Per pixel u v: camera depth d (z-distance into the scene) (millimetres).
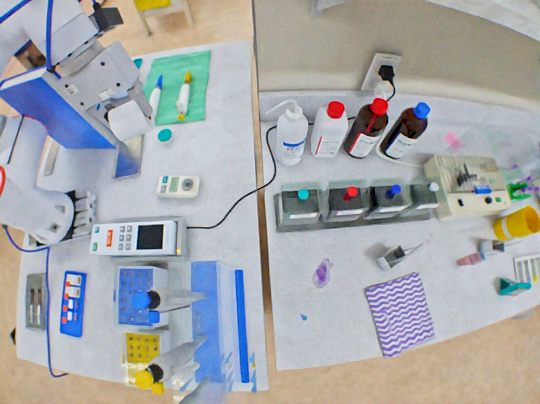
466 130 676
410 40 433
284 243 557
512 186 558
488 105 594
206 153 637
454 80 534
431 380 1058
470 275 521
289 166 623
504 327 1125
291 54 484
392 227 568
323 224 569
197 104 691
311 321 499
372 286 522
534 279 501
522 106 593
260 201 1421
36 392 977
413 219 571
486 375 1032
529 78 470
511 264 525
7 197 343
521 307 482
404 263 538
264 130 660
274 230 567
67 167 632
